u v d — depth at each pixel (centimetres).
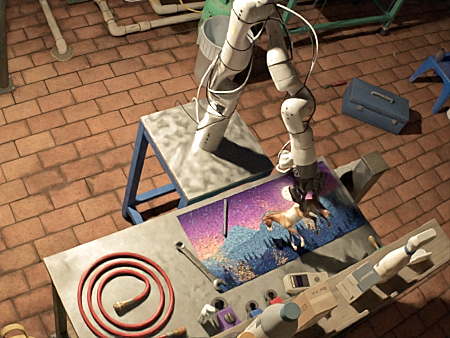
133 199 258.8
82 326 152.8
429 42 428.8
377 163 198.2
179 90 328.6
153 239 174.5
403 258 139.0
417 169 341.5
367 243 193.4
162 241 174.9
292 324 113.2
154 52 341.9
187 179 201.5
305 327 133.6
